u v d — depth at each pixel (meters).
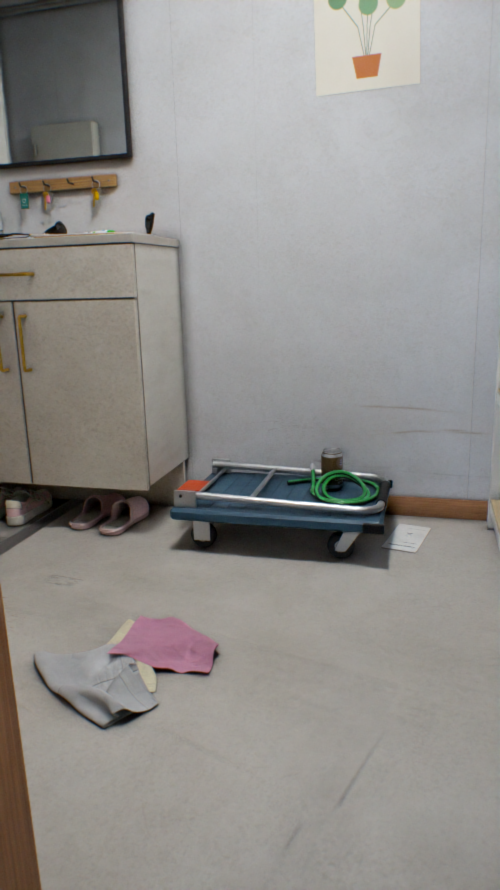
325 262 2.026
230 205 2.059
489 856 0.872
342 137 1.928
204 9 1.941
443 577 1.694
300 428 2.174
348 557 1.834
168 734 1.131
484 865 0.859
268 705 1.201
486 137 1.831
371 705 1.193
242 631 1.460
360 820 0.938
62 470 2.032
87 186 2.148
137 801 0.984
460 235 1.908
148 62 2.020
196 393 2.240
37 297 1.913
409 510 2.135
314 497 1.933
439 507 2.107
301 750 1.083
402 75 1.847
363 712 1.174
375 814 0.948
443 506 2.103
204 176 2.058
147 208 2.130
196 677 1.293
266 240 2.056
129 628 1.451
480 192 1.868
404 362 2.036
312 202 1.993
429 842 0.898
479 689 1.230
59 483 2.046
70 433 1.993
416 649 1.369
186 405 2.260
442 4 1.781
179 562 1.832
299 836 0.914
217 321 2.160
